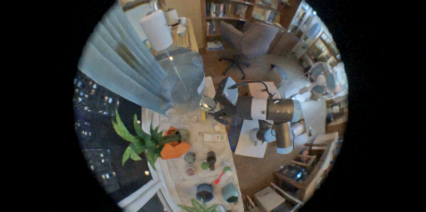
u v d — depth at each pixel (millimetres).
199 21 1012
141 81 290
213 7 683
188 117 587
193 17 913
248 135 613
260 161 919
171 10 435
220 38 1450
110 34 80
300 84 1416
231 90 200
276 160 900
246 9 736
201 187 377
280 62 1605
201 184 421
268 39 580
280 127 204
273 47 1419
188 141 532
